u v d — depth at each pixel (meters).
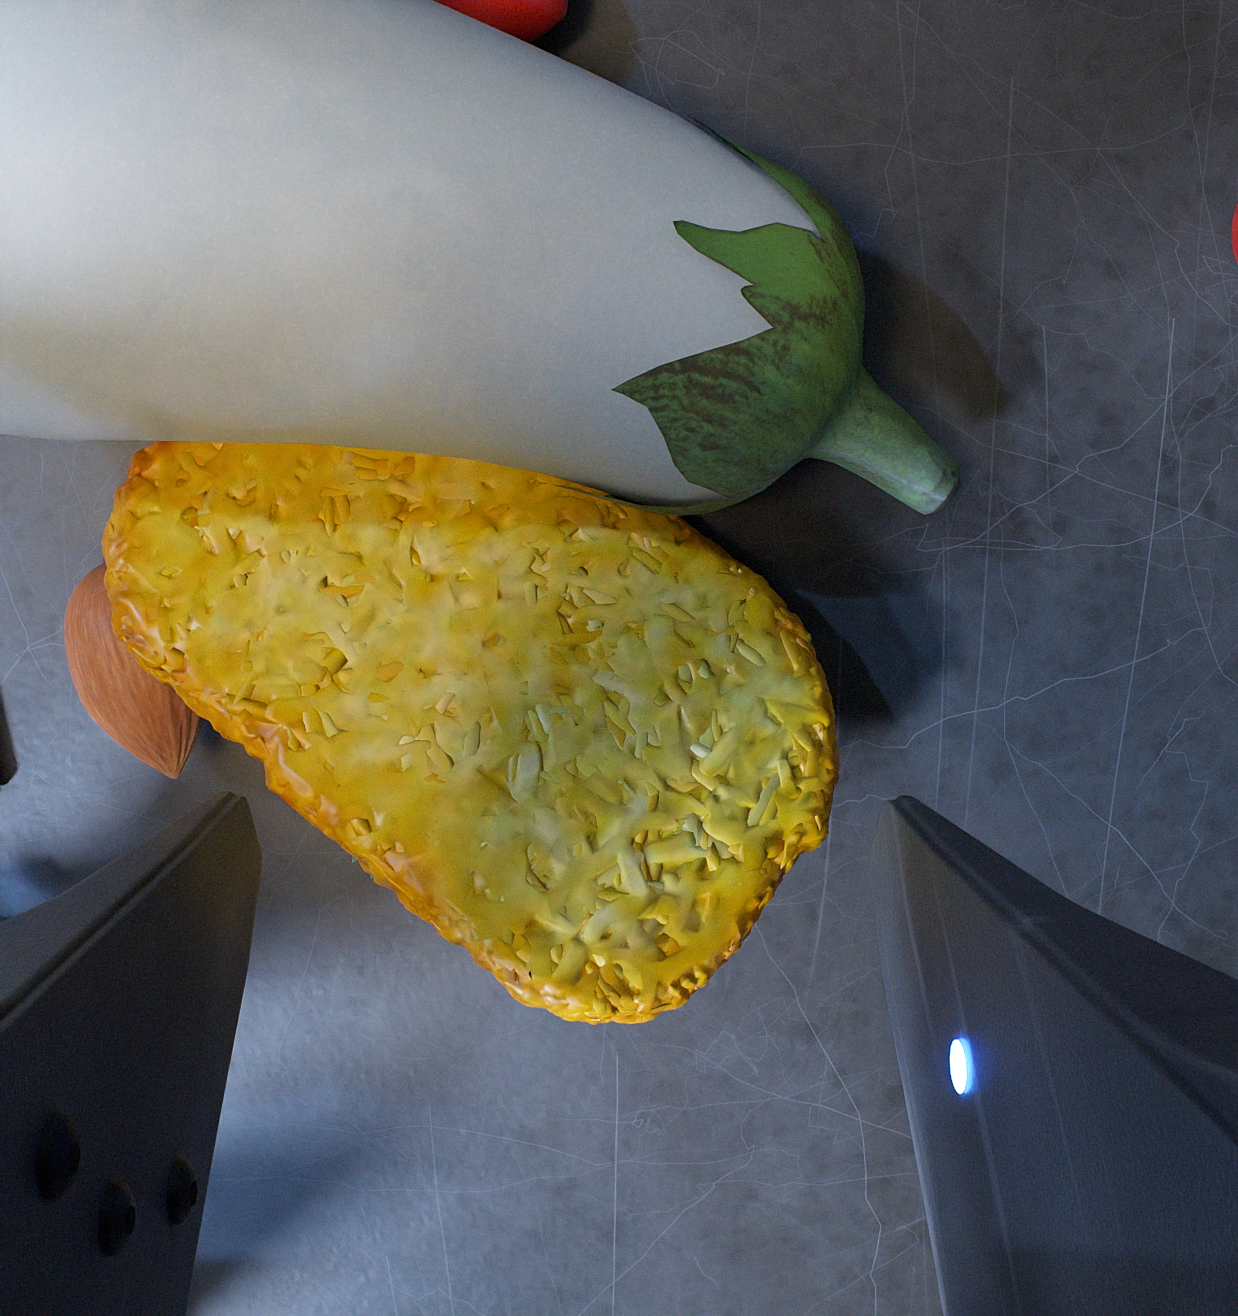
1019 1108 0.107
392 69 0.167
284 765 0.203
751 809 0.214
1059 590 0.235
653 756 0.213
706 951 0.207
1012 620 0.236
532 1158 0.257
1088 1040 0.093
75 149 0.152
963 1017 0.121
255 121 0.159
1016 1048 0.107
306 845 0.248
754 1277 0.260
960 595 0.236
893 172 0.225
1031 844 0.243
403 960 0.251
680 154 0.182
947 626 0.237
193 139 0.157
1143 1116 0.084
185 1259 0.124
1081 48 0.220
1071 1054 0.096
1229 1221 0.072
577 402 0.184
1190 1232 0.077
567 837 0.207
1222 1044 0.082
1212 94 0.220
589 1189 0.257
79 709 0.246
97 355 0.167
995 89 0.222
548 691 0.213
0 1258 0.083
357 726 0.206
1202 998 0.091
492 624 0.214
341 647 0.209
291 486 0.214
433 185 0.167
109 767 0.247
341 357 0.174
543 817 0.208
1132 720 0.238
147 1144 0.113
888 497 0.234
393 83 0.166
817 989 0.249
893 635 0.238
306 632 0.209
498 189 0.170
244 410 0.180
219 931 0.135
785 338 0.183
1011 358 0.229
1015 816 0.242
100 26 0.152
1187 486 0.231
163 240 0.159
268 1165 0.260
